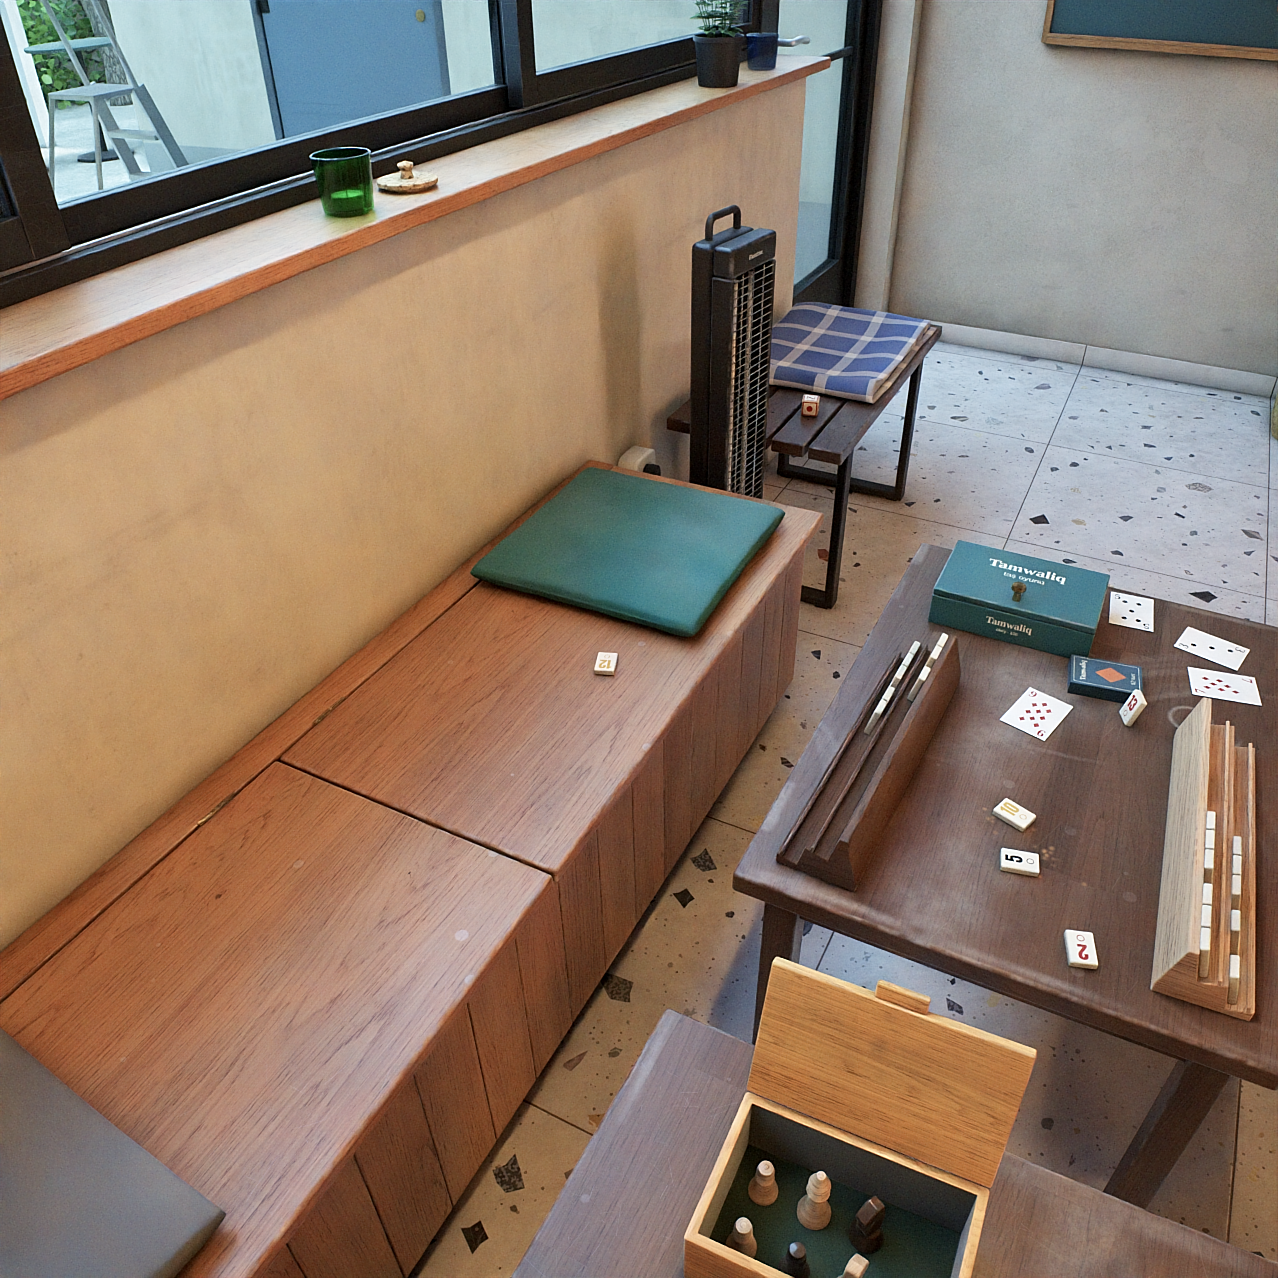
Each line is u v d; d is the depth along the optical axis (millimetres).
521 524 1757
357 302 1287
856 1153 801
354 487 1378
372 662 1452
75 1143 842
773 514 1690
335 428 1314
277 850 1169
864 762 1202
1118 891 1084
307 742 1317
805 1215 807
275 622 1310
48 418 955
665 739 1435
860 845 1089
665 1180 849
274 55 4233
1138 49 2861
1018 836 1151
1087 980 996
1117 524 2603
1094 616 1389
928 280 3567
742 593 1575
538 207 1583
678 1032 962
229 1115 910
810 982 776
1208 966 946
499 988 1157
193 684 1211
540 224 1601
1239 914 994
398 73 4012
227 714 1275
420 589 1577
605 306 1854
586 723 1338
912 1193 799
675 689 1391
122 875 1140
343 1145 887
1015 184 3268
